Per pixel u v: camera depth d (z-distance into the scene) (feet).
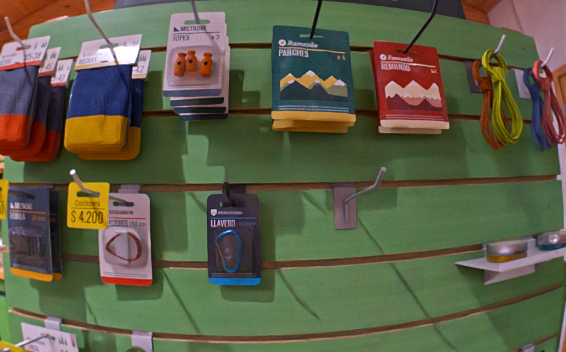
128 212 1.309
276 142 1.466
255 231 1.338
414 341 1.368
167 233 1.367
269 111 1.529
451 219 1.474
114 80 1.211
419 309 1.394
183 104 1.247
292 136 1.476
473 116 1.616
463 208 1.487
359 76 1.548
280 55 1.303
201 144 1.439
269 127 1.474
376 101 1.461
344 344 1.346
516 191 1.528
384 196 1.466
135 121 1.332
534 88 1.510
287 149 1.465
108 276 1.262
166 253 1.353
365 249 1.422
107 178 1.381
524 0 6.291
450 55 1.619
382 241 1.433
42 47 1.146
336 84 1.294
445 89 1.580
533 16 6.097
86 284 1.294
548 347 1.399
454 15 1.693
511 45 1.682
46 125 1.279
